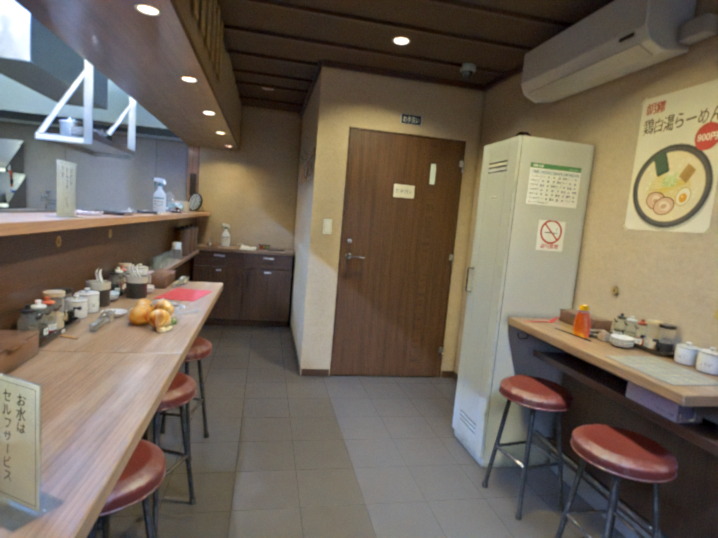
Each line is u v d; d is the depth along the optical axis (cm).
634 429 199.2
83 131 234.7
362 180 352.9
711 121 175.0
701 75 180.4
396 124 352.8
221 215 516.2
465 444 268.4
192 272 500.7
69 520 62.2
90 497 67.3
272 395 320.5
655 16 181.2
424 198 364.8
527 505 217.1
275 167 521.1
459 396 275.6
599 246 229.7
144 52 197.7
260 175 519.0
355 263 360.5
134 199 501.4
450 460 252.6
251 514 194.0
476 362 256.9
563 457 223.7
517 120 313.4
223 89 314.5
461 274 380.4
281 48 318.0
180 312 181.3
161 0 145.0
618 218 218.4
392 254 365.7
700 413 141.9
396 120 352.4
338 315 363.4
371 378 371.6
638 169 208.1
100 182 492.4
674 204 188.7
